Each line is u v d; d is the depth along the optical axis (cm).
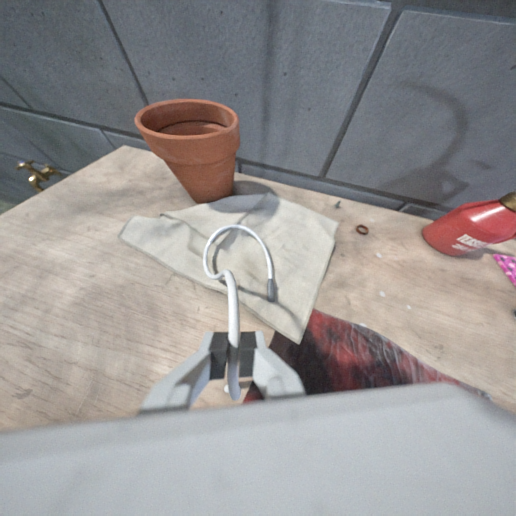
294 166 34.3
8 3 25.0
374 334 20.7
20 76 34.8
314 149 30.2
